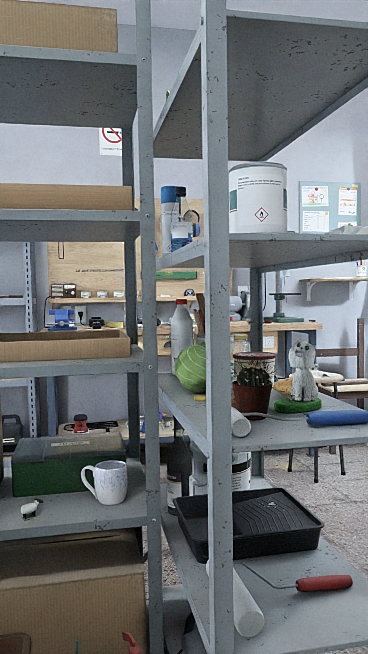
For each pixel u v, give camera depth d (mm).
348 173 4012
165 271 3747
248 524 1392
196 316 1549
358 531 2430
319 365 4054
